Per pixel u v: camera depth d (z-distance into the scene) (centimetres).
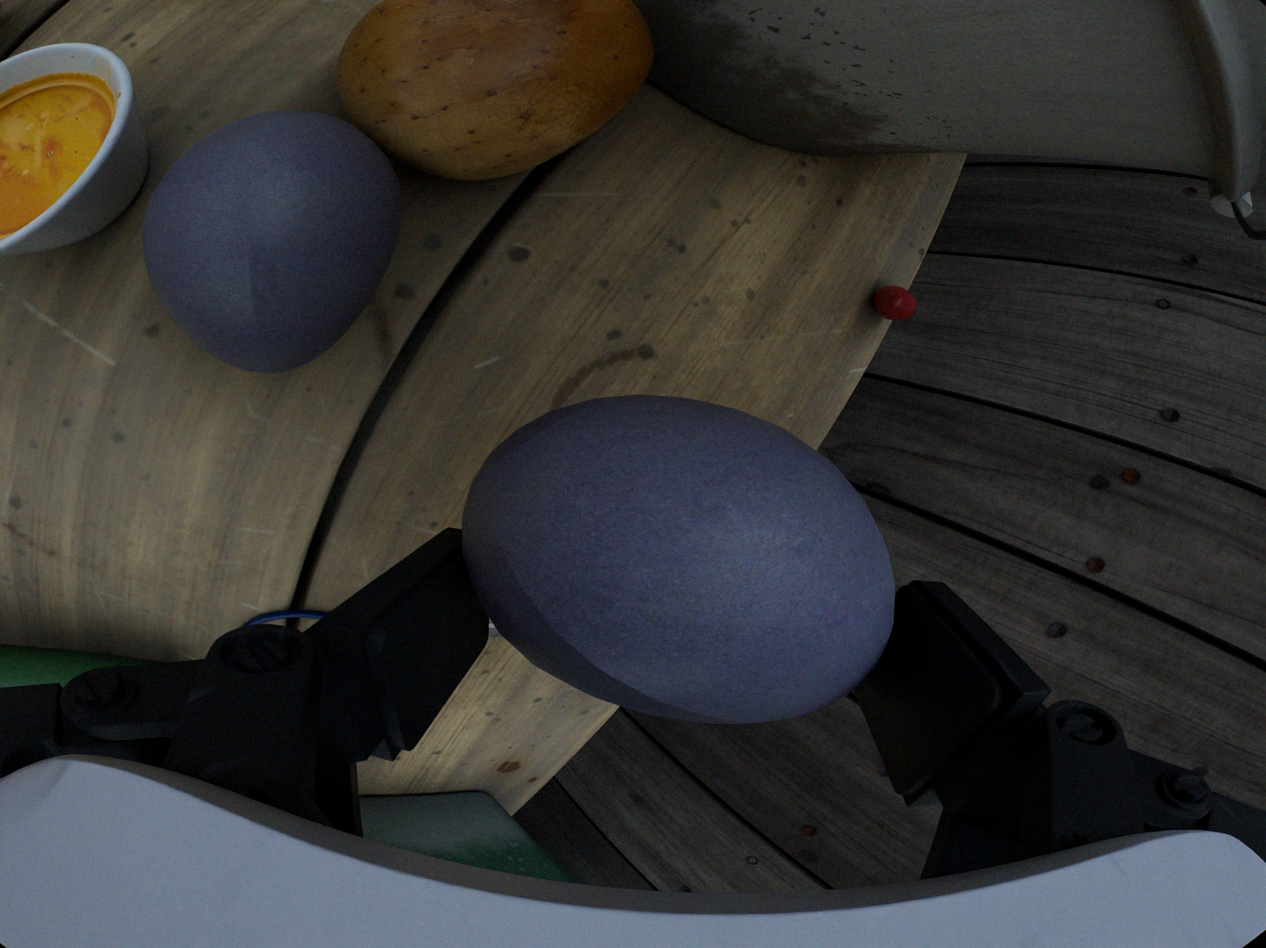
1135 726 13.0
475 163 9.4
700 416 6.4
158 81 5.5
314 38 7.0
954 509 25.5
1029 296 24.5
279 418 13.1
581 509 5.5
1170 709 12.0
